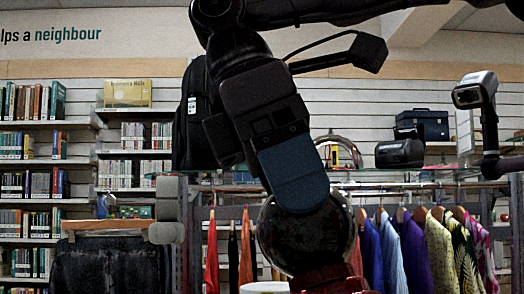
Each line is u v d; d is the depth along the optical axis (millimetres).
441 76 4012
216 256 1815
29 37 3829
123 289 1753
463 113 2096
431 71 4011
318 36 4005
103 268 1763
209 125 412
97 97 3797
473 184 1846
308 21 444
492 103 911
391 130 3938
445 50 4074
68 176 3709
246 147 385
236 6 436
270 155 366
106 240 1779
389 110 3956
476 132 3758
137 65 3838
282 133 370
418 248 1634
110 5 3872
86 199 3484
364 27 4044
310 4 445
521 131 3838
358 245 1583
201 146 1960
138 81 3725
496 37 4127
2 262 3444
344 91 3947
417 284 1598
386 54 426
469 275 1579
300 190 359
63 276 1757
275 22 445
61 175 3504
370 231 1645
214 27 433
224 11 430
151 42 3898
